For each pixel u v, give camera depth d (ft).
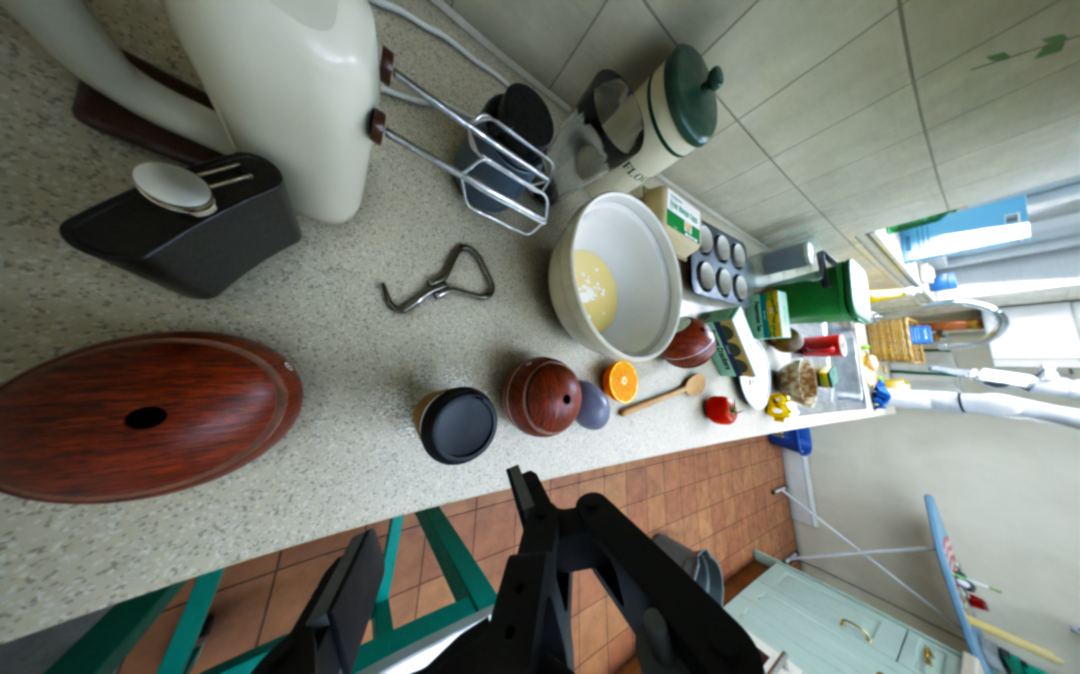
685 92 1.211
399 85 1.133
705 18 1.289
